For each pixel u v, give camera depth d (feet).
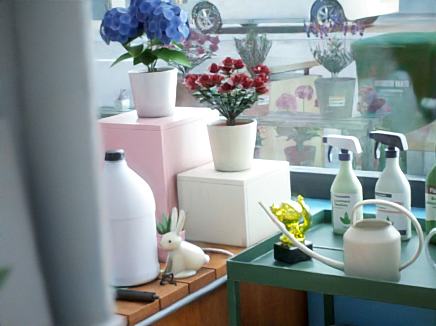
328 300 8.798
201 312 7.631
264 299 8.456
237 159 8.481
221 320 7.886
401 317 8.662
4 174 1.118
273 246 7.652
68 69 1.110
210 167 8.764
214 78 8.189
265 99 11.066
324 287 6.950
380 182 8.000
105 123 8.691
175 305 7.266
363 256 6.893
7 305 1.104
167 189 8.502
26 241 1.137
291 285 7.098
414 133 10.163
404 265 6.969
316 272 6.963
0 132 1.119
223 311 7.903
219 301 7.843
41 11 1.115
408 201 7.950
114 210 7.286
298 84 14.687
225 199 8.311
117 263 7.376
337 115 10.502
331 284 6.913
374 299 6.750
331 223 8.646
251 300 8.270
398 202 7.923
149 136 8.452
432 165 9.832
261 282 7.236
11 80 1.143
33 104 1.151
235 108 8.424
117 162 7.283
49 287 1.197
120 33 8.577
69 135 1.130
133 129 8.536
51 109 1.137
